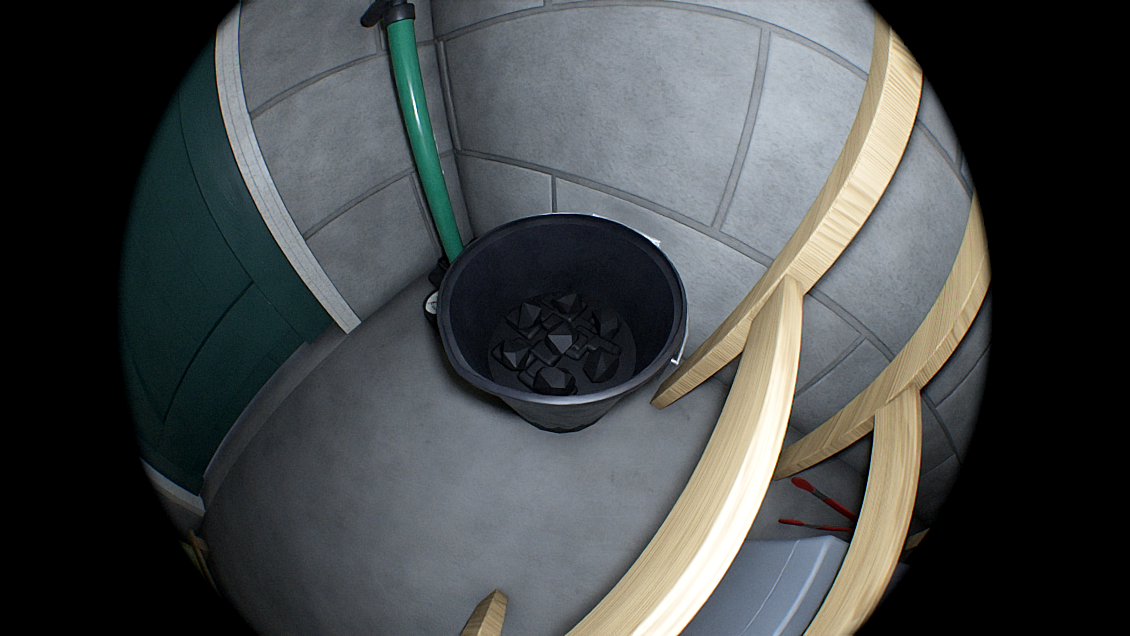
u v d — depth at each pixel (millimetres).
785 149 147
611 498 285
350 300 426
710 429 330
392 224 432
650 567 75
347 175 315
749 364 135
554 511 278
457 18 225
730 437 102
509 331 338
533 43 218
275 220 247
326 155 268
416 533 248
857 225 82
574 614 185
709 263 278
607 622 57
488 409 367
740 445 87
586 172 312
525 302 327
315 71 169
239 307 254
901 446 55
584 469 311
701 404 355
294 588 116
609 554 238
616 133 251
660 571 66
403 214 440
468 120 372
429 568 218
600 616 65
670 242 299
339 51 176
